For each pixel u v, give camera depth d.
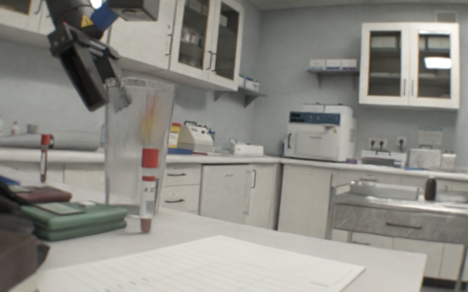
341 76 3.618
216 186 2.445
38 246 0.235
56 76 2.008
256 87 3.838
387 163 3.113
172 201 2.042
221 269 0.270
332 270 0.283
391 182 2.799
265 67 4.024
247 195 2.855
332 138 3.001
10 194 0.293
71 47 0.392
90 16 0.438
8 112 1.756
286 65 3.907
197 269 0.265
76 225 0.310
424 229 1.266
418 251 2.659
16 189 0.382
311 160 3.239
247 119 3.978
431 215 1.257
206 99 3.320
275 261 0.300
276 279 0.257
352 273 0.277
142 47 2.175
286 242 0.375
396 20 3.362
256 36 4.024
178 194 2.142
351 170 2.959
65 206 0.335
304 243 0.375
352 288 0.250
